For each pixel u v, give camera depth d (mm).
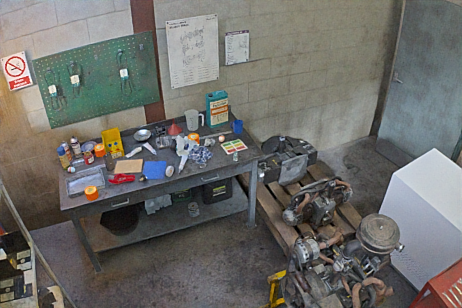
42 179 3053
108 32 2551
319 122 4022
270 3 2927
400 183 2555
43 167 2988
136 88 2862
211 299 2839
